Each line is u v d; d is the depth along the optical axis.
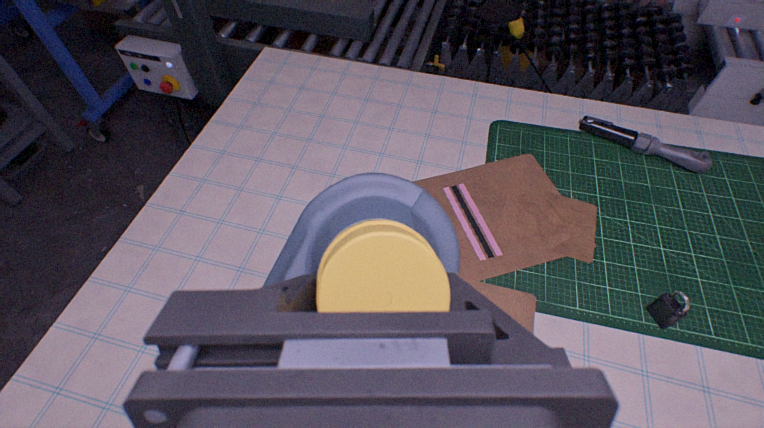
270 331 0.105
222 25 2.369
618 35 1.359
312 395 0.089
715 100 1.169
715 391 0.614
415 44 1.264
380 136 0.927
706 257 0.743
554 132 0.931
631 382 0.620
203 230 0.779
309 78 1.050
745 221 0.788
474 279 0.715
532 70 1.270
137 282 0.716
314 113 0.972
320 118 0.962
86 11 2.480
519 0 1.470
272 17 1.273
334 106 0.987
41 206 1.800
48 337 0.660
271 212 0.803
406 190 0.201
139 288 0.709
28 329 1.481
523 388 0.089
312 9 1.225
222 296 0.116
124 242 0.763
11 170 1.916
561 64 2.091
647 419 0.591
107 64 2.400
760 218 0.793
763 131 0.936
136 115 2.145
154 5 1.384
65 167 1.933
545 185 0.838
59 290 1.569
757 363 0.638
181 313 0.111
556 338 0.659
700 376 0.626
